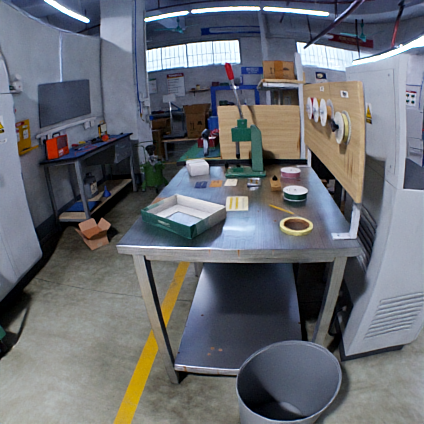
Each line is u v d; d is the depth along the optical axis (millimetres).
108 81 3469
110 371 1174
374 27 5333
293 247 716
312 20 5626
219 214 874
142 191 3729
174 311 1629
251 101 7006
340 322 1271
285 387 916
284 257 723
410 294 876
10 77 1753
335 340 1268
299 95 1359
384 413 813
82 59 2860
